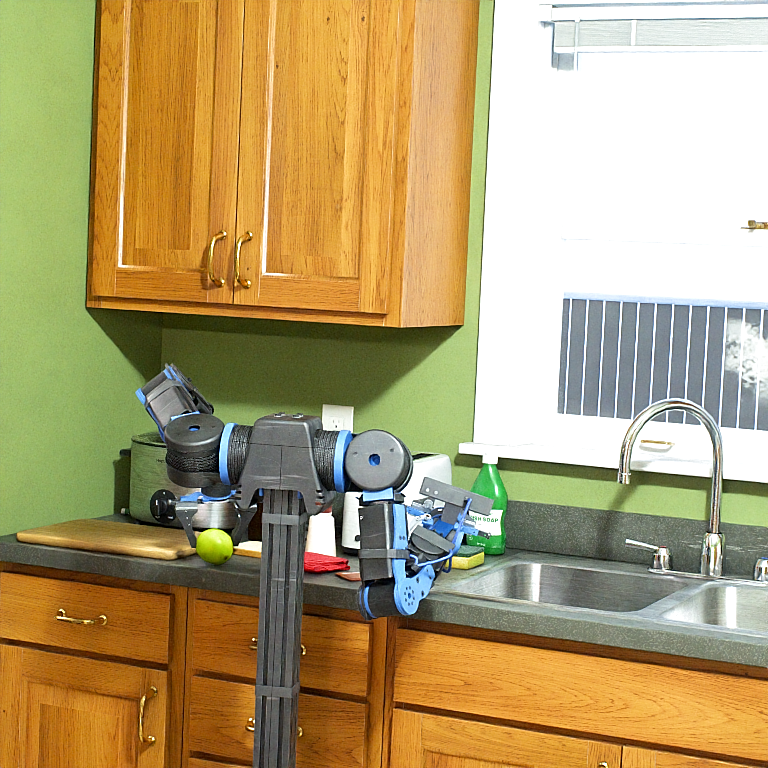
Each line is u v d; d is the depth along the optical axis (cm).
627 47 367.0
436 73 362.4
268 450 296.9
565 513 374.3
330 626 331.9
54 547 356.2
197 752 347.7
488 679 318.9
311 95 360.1
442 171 368.4
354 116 356.7
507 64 375.6
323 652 332.7
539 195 380.0
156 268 377.7
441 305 372.8
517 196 376.0
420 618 321.3
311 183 361.0
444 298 373.9
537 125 378.3
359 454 295.6
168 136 374.7
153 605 348.1
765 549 356.8
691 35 361.4
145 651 349.3
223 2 367.5
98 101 381.5
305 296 362.6
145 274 378.5
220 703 342.7
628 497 370.5
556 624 310.3
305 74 360.5
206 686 343.8
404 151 354.1
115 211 380.9
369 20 354.3
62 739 358.8
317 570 339.8
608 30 369.0
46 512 381.4
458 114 373.5
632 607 354.9
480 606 316.3
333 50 357.6
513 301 377.5
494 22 376.4
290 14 361.3
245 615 339.4
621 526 369.2
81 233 385.4
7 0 357.5
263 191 365.7
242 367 407.8
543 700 314.7
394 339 391.4
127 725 352.5
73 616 356.1
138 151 378.0
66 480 387.0
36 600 359.8
